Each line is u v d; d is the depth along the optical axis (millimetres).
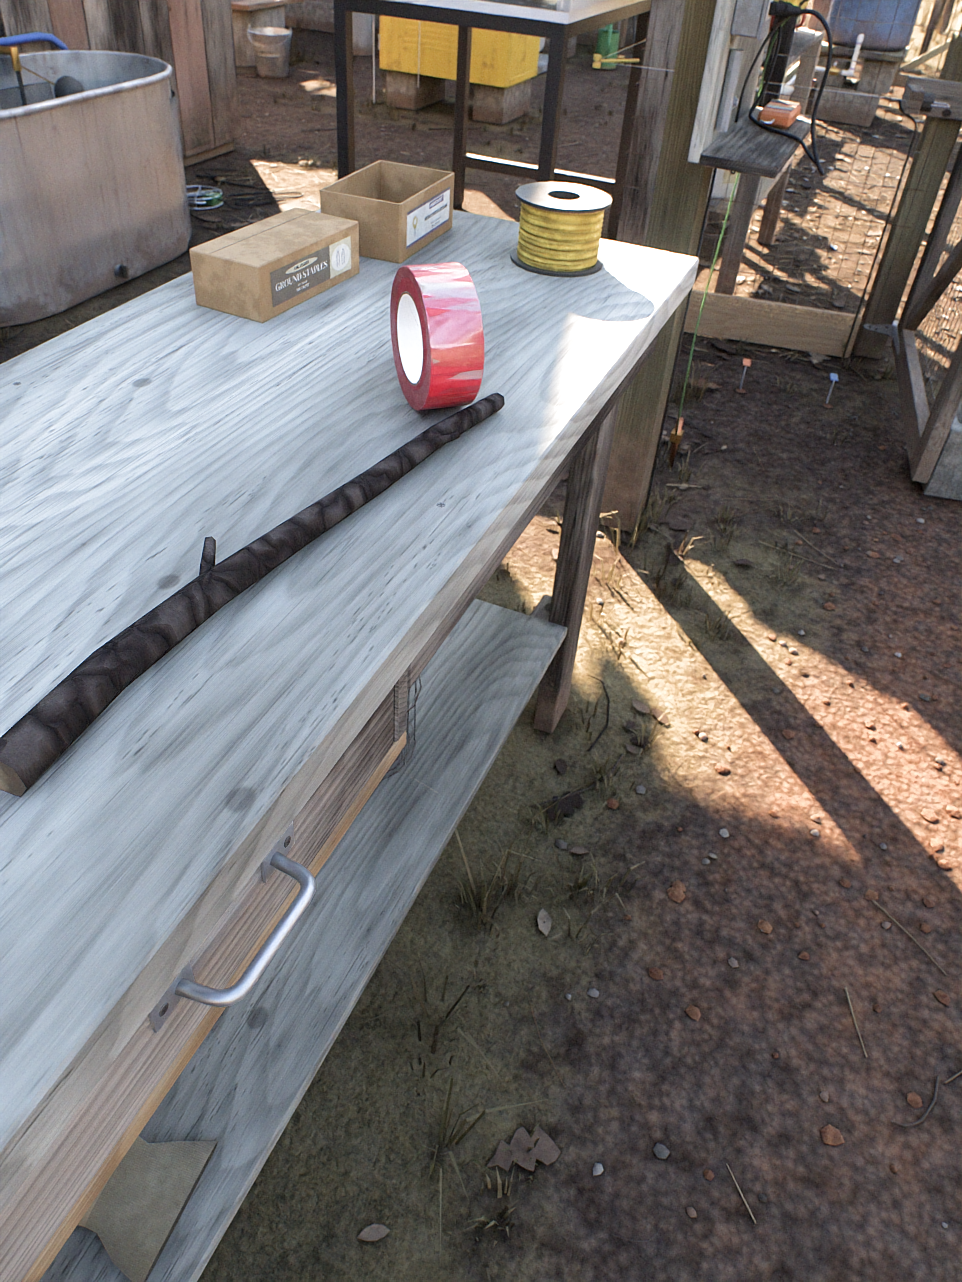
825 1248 1114
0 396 841
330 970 1067
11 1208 445
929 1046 1318
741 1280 1084
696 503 2394
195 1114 937
